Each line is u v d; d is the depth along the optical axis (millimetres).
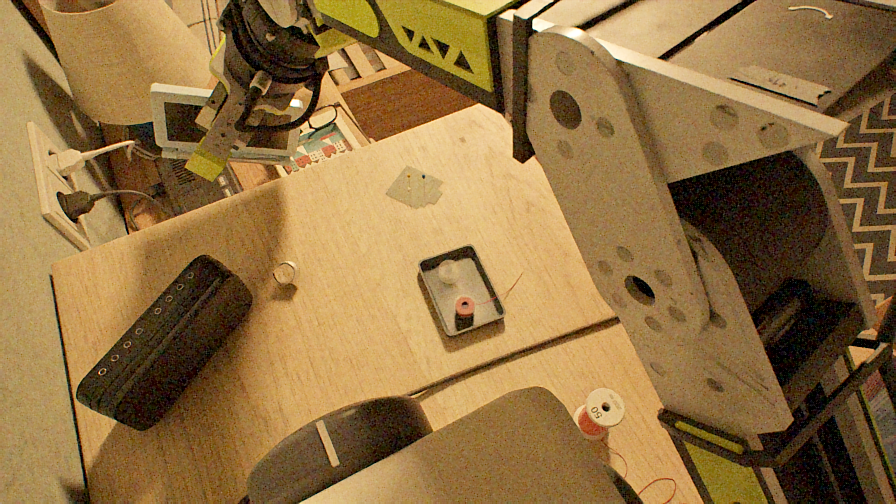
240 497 419
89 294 506
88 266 521
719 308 155
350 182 577
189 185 790
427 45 189
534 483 161
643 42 137
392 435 185
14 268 468
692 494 423
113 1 720
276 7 283
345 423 181
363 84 1209
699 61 126
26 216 531
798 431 177
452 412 454
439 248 536
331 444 176
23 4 819
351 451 177
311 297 507
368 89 1225
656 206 144
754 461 178
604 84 133
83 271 519
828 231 172
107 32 693
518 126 171
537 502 158
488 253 534
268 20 320
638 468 433
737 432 184
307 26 325
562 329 493
